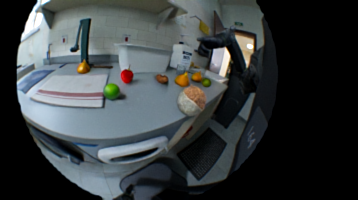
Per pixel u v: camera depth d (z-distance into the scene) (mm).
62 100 121
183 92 173
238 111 587
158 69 506
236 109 636
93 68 427
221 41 193
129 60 399
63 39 372
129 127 129
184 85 328
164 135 349
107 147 219
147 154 395
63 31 353
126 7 521
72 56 468
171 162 463
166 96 257
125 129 123
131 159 353
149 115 169
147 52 419
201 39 202
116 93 186
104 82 271
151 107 197
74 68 374
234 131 568
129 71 290
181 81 331
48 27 221
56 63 397
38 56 232
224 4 852
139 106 195
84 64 322
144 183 161
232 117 663
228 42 185
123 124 133
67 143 129
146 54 422
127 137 111
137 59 415
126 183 141
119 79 337
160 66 501
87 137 81
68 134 63
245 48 2300
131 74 292
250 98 625
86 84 233
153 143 268
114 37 592
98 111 148
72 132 72
